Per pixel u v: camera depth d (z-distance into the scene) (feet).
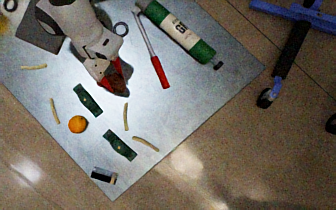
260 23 5.604
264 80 5.640
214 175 5.909
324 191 5.533
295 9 5.006
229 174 5.851
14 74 3.671
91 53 2.396
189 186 6.016
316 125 5.504
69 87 3.539
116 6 3.379
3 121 6.766
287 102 5.581
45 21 2.318
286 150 5.626
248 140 5.750
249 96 5.707
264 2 5.327
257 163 5.739
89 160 3.535
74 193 6.513
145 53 3.342
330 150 5.479
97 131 3.498
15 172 6.771
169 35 3.280
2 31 3.674
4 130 6.772
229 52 3.166
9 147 6.769
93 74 2.650
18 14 3.621
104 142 3.488
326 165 5.505
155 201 6.168
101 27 2.340
